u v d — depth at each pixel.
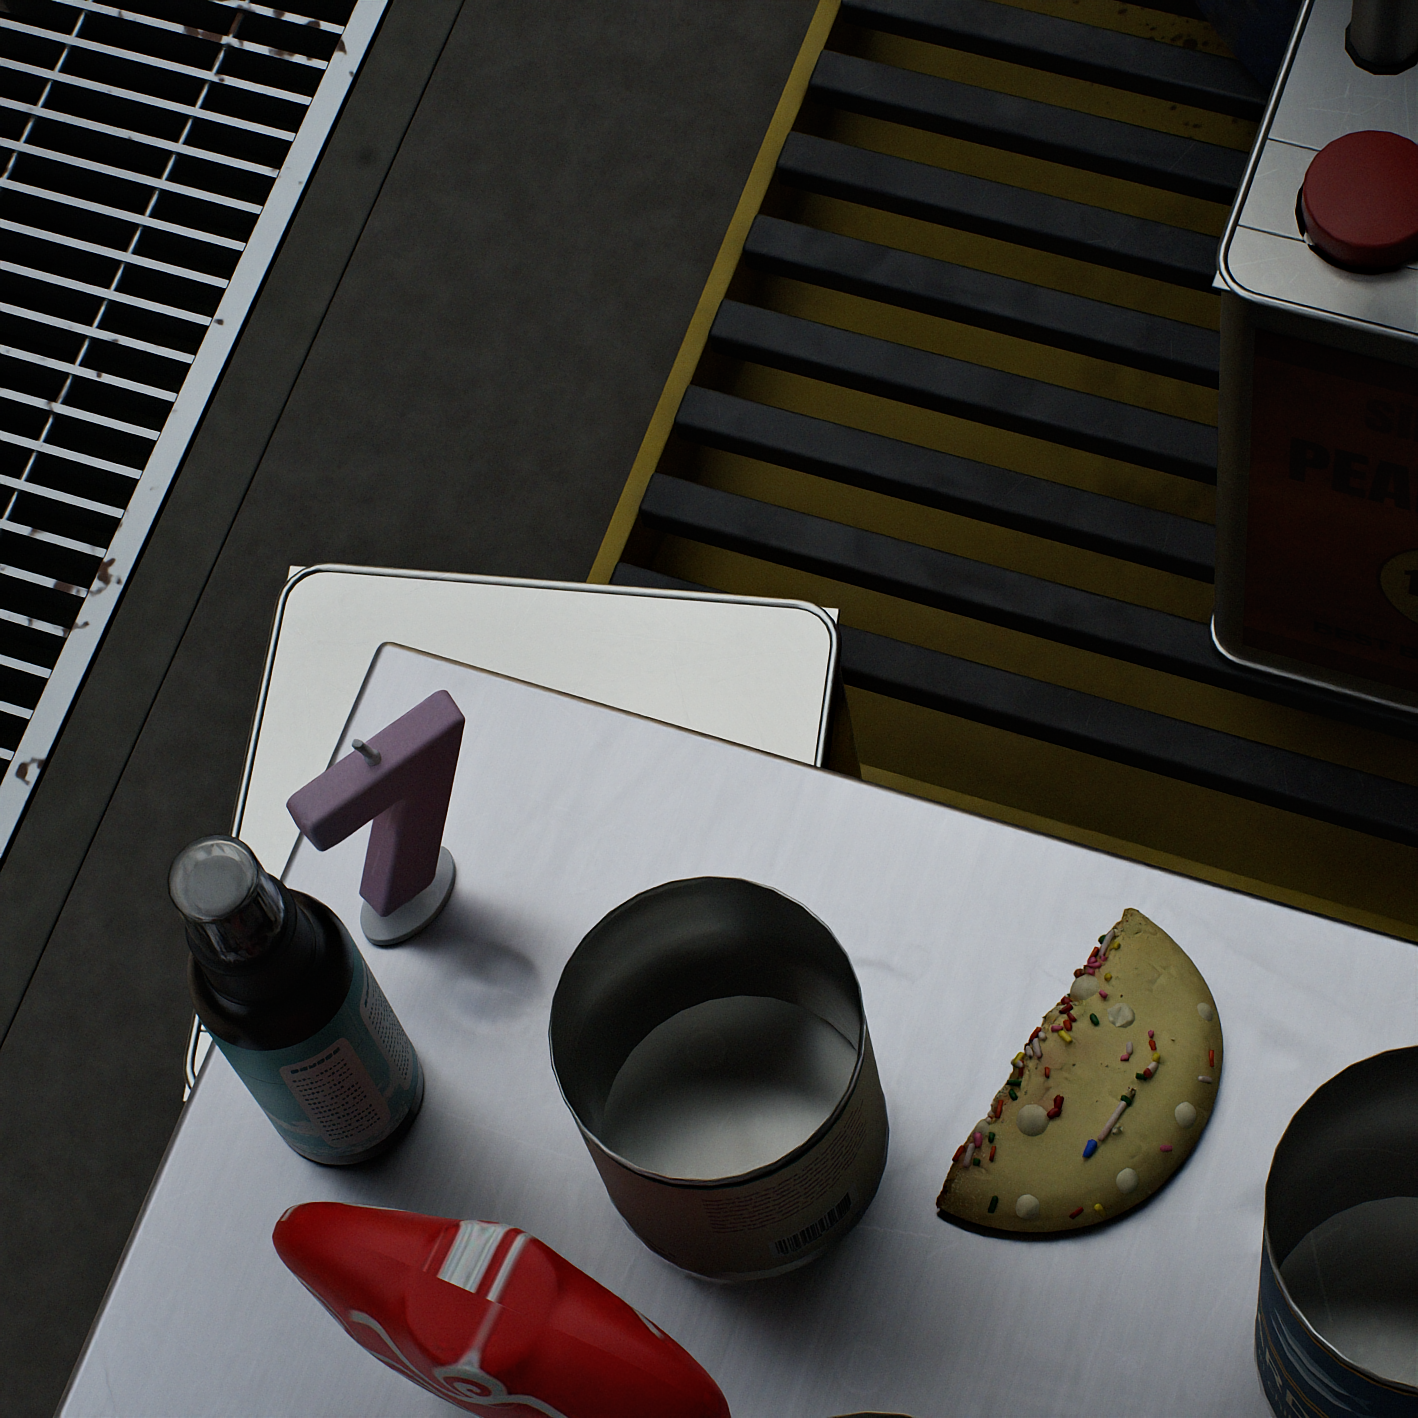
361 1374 0.911
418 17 2.118
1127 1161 0.896
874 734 1.889
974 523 1.931
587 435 1.994
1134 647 1.810
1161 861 1.778
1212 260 1.891
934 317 1.983
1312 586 1.695
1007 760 1.875
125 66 2.139
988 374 1.879
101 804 1.939
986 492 1.852
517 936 0.953
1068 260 1.988
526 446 1.996
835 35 2.005
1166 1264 0.899
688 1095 0.928
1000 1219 0.900
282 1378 0.913
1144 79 1.943
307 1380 0.912
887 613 1.916
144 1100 1.869
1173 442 1.852
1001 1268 0.903
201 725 1.950
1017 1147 0.898
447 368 2.021
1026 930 0.938
